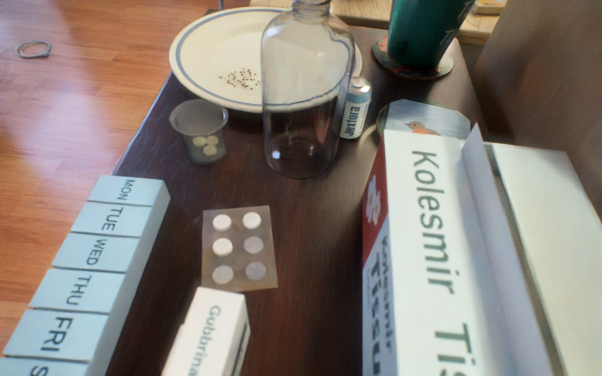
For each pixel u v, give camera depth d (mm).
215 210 262
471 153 205
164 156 291
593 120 268
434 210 189
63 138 973
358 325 219
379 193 216
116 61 1206
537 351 131
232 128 317
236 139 309
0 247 768
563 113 301
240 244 246
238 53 382
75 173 904
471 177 202
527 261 198
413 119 331
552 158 222
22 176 886
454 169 209
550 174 213
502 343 149
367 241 237
